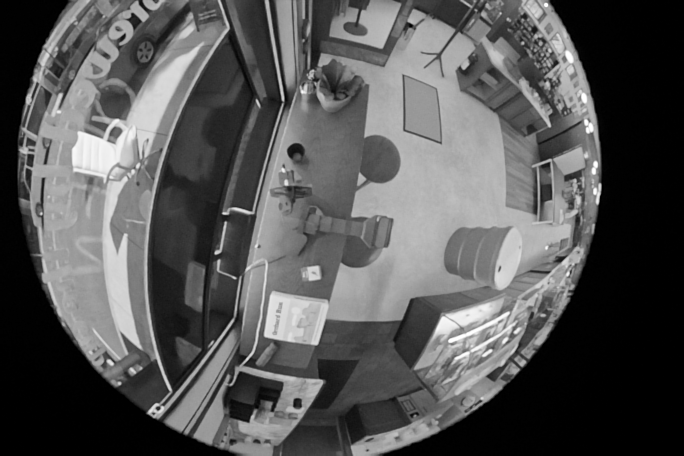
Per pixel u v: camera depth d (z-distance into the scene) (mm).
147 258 133
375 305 1612
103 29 1247
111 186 1793
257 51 897
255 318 757
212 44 2296
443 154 1979
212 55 184
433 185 1896
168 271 175
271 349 674
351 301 1628
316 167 929
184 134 189
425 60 2310
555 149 1441
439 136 2022
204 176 256
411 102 2107
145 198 1712
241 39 809
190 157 211
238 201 1215
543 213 1565
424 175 1919
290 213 587
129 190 1800
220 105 254
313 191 905
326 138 961
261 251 840
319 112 991
